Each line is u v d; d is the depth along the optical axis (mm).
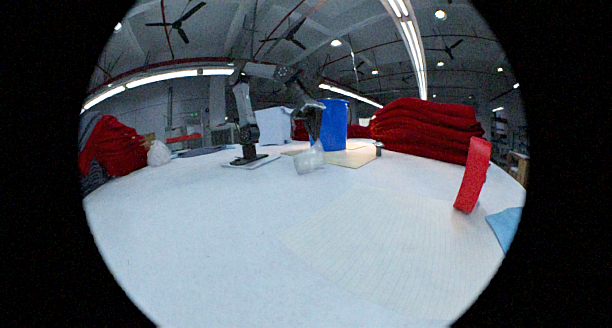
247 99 502
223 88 3884
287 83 405
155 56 1697
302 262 98
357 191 236
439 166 286
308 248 117
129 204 106
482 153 56
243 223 158
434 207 129
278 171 401
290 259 102
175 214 145
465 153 230
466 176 81
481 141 59
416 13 1295
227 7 1622
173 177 338
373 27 2776
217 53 3376
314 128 399
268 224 159
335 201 210
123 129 276
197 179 331
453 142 267
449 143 287
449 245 57
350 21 2320
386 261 80
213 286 56
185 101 4192
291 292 65
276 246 120
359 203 194
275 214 183
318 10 2343
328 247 115
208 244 106
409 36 631
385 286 55
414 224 115
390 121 569
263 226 155
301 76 376
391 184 242
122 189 145
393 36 2938
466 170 81
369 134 1369
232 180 330
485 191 79
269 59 4948
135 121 2463
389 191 215
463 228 61
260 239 130
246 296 56
